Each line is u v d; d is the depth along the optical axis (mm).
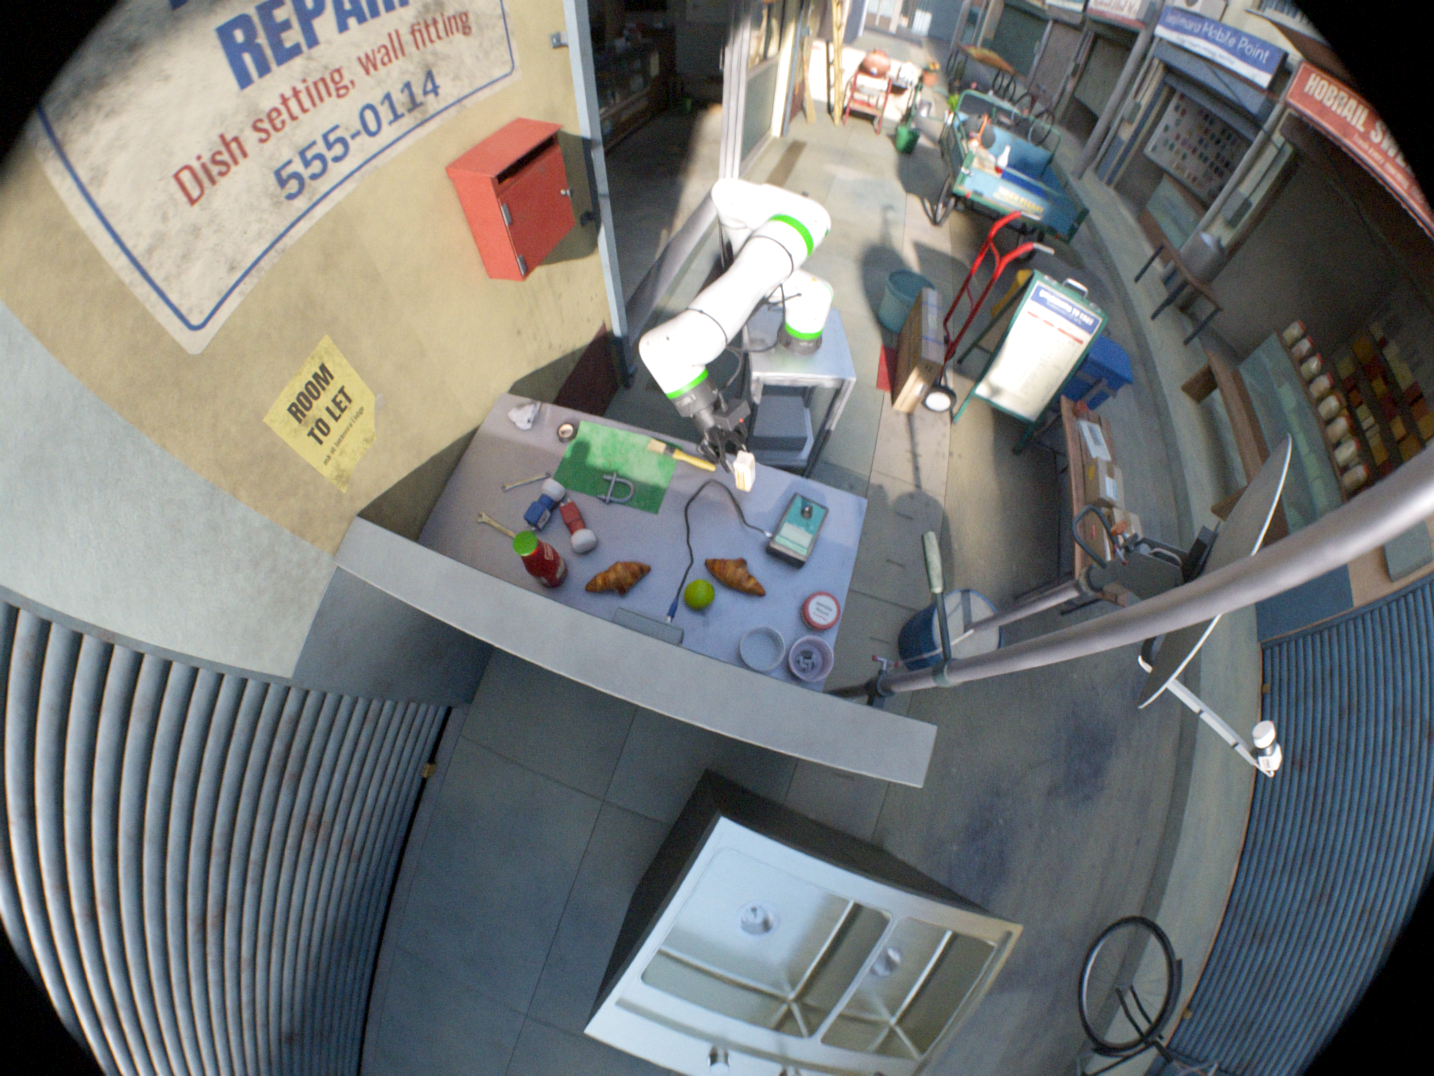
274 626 703
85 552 262
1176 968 661
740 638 1055
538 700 1720
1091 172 4124
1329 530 103
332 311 636
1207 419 2298
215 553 532
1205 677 1601
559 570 1033
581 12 671
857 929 815
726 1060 575
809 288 1236
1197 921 1063
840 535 1150
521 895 1433
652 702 774
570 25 695
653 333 873
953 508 2059
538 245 1012
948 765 1648
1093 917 1315
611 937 1390
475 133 728
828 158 3328
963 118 2437
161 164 176
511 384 1354
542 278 1275
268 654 693
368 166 539
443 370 1027
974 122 2308
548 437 1233
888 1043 650
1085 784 1581
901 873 1032
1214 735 1477
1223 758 1420
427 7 385
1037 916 1362
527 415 1213
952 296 2634
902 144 3451
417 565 847
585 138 1051
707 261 2631
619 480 1176
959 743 1680
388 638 1106
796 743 753
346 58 339
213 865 534
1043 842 1497
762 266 819
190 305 349
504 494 1170
